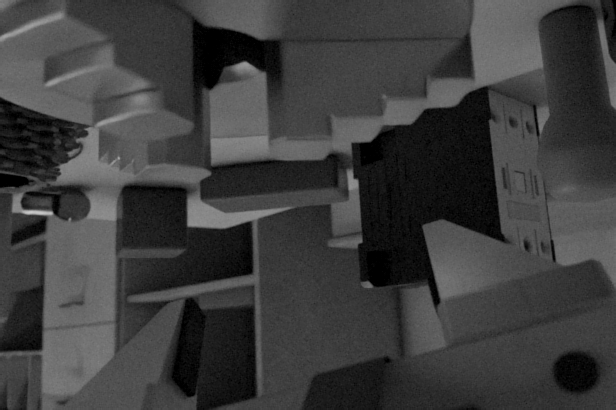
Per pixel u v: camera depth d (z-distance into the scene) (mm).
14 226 3119
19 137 227
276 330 1449
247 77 130
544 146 213
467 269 126
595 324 93
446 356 98
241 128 160
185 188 448
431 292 129
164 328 149
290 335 1475
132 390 129
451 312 114
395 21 109
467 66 116
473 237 134
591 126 203
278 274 1484
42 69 121
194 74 130
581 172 202
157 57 94
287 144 113
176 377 138
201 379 2062
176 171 127
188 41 102
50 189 431
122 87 93
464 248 132
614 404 83
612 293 105
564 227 1275
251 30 110
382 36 114
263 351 1413
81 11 81
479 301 114
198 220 570
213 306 1656
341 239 1350
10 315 3360
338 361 1566
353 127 116
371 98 113
